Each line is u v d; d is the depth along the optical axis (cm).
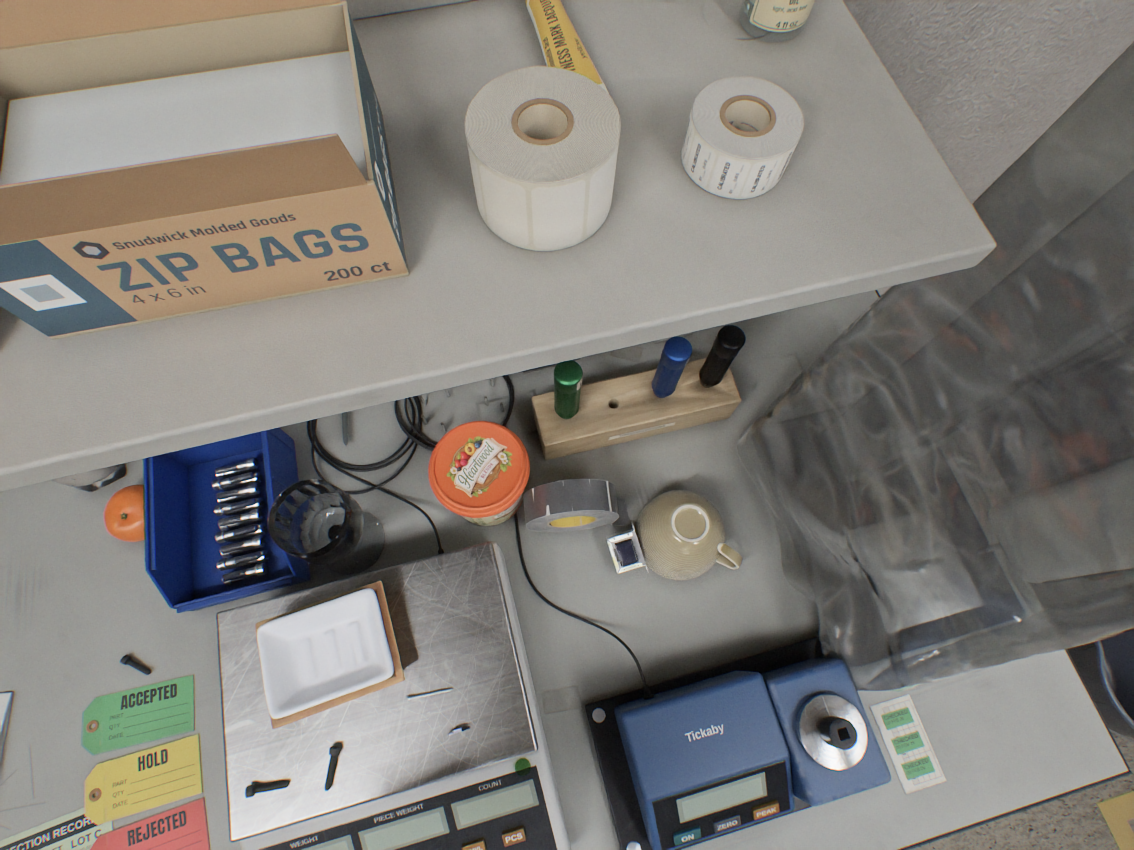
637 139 37.3
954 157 80.1
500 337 32.2
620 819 63.4
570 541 75.3
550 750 67.0
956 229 35.2
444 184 35.8
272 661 55.5
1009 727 68.5
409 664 59.6
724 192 35.3
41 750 66.3
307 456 78.8
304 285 32.2
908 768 66.7
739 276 33.8
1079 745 67.9
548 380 83.2
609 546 71.7
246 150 21.8
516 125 30.4
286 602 61.5
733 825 59.7
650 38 40.5
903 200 35.9
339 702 55.0
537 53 39.8
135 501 71.4
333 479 77.8
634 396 75.8
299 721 57.6
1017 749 67.7
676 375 68.3
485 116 30.6
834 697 60.1
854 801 65.6
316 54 33.2
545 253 34.1
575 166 29.5
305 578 71.4
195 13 30.2
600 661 70.4
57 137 30.5
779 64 39.8
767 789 59.7
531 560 74.4
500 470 66.6
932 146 37.4
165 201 24.6
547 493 66.8
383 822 57.5
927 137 37.7
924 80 65.5
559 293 33.2
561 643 71.0
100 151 30.3
